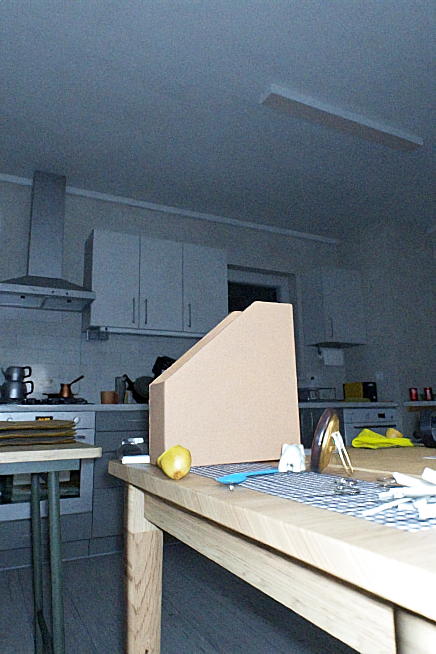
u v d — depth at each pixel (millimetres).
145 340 3689
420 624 298
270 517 408
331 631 399
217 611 1965
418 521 379
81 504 2706
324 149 3142
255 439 836
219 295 3702
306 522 386
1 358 3190
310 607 426
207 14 2059
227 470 724
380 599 354
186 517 687
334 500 471
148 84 2492
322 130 2928
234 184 3605
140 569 841
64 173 3397
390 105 2698
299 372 4362
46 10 2025
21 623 1884
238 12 2051
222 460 803
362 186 3673
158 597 847
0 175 3361
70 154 3150
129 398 3363
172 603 2056
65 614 1961
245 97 2608
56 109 2683
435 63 2375
